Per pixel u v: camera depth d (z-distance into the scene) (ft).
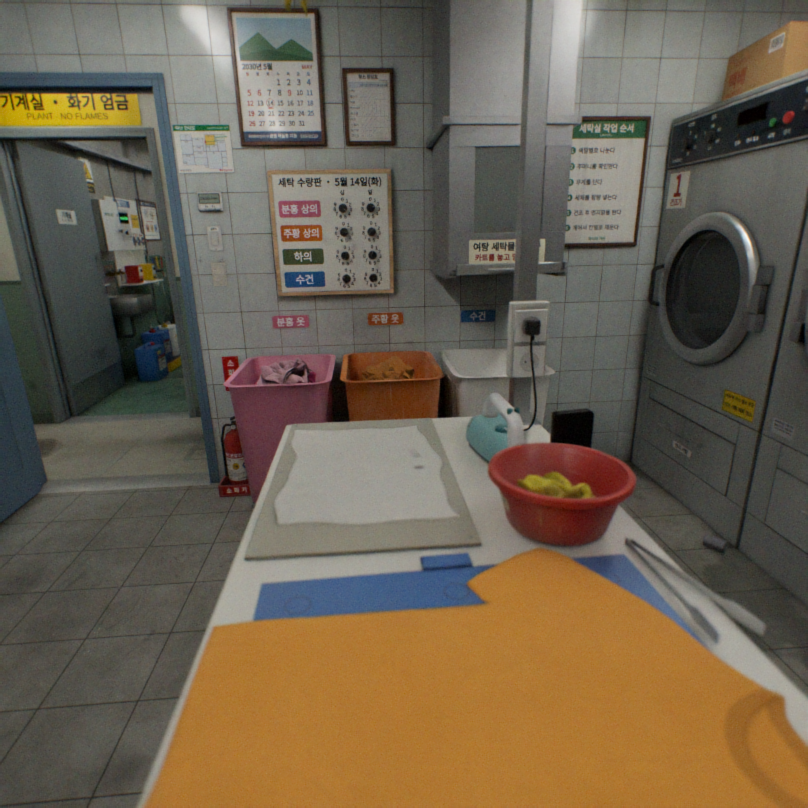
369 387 7.742
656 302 9.219
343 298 9.399
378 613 2.394
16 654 6.039
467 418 5.027
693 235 8.259
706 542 7.782
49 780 4.611
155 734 5.023
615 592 2.497
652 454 9.954
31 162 12.779
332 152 8.663
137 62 8.058
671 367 9.215
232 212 8.816
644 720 1.835
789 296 6.673
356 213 8.876
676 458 9.161
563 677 2.020
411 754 1.731
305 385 7.649
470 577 2.654
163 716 5.212
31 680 5.674
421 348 9.797
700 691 1.947
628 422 10.618
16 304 12.865
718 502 8.125
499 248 7.563
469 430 4.326
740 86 8.113
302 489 3.595
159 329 19.939
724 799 1.575
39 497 9.786
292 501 3.431
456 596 2.515
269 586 2.615
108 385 16.179
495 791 1.610
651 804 1.565
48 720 5.193
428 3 8.136
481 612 2.385
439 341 9.784
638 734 1.784
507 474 3.304
